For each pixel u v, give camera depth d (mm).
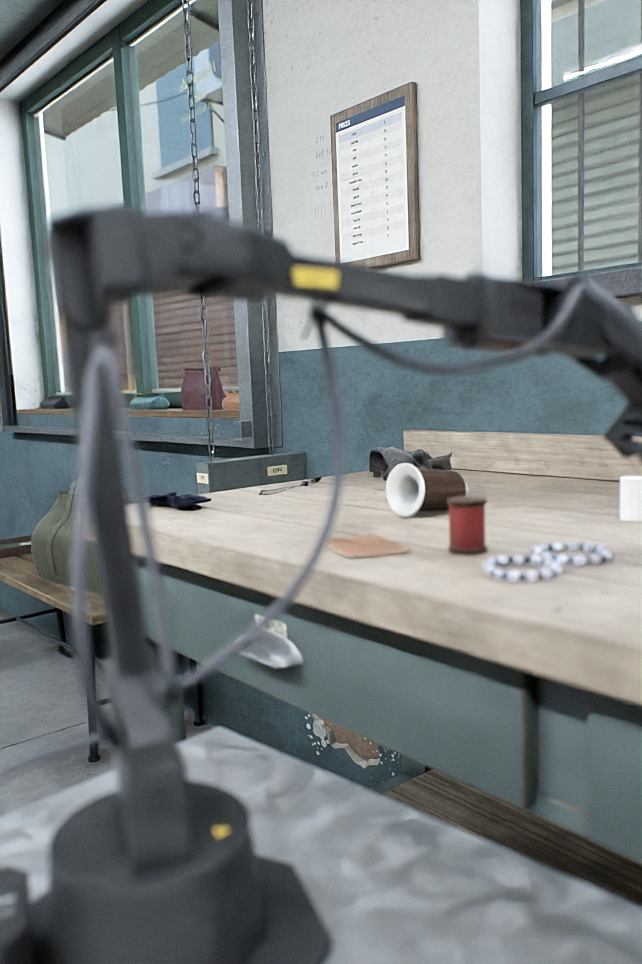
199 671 470
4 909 484
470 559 843
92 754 2325
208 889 468
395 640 796
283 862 597
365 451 1859
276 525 1086
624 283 1302
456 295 520
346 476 1588
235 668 1030
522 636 636
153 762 457
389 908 555
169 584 1140
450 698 748
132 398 2977
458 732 745
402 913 549
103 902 455
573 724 670
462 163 1558
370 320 1798
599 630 599
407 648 784
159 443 2598
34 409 3400
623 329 560
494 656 660
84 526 387
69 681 2972
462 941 520
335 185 1812
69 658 3225
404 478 1111
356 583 781
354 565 837
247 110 1998
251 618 989
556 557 801
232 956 484
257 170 2029
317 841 638
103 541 465
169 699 456
